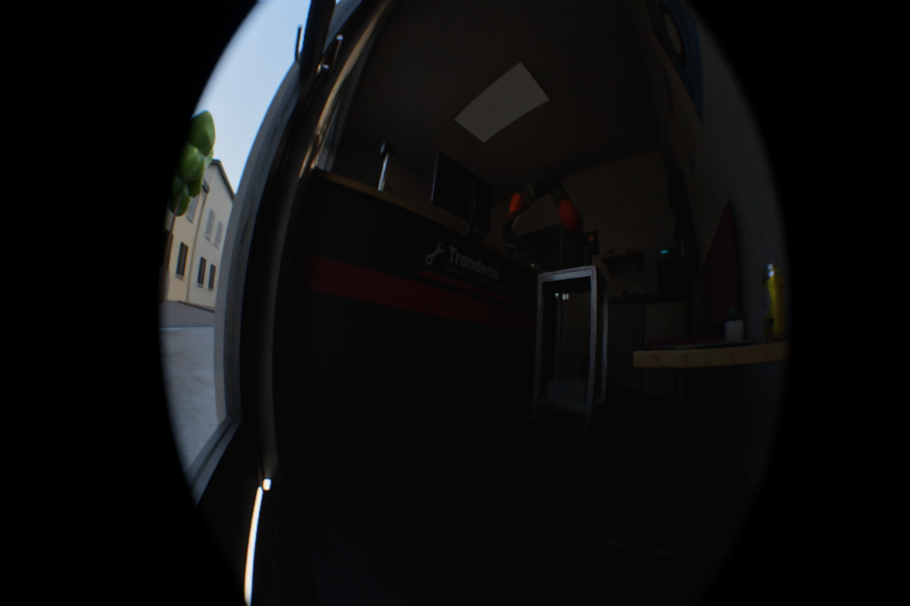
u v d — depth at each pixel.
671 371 1.588
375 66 1.702
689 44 0.240
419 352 1.152
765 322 0.119
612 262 2.656
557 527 0.488
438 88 2.126
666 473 0.564
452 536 0.457
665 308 1.713
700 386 0.322
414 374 1.125
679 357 0.257
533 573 0.335
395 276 1.067
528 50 1.574
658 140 1.932
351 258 0.911
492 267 1.555
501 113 2.412
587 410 1.230
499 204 4.521
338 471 0.604
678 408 1.336
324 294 0.818
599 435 1.174
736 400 0.153
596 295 1.276
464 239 1.389
